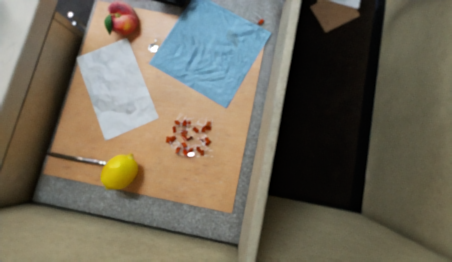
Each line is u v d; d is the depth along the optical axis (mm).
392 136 990
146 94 462
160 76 470
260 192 285
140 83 466
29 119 413
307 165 1236
